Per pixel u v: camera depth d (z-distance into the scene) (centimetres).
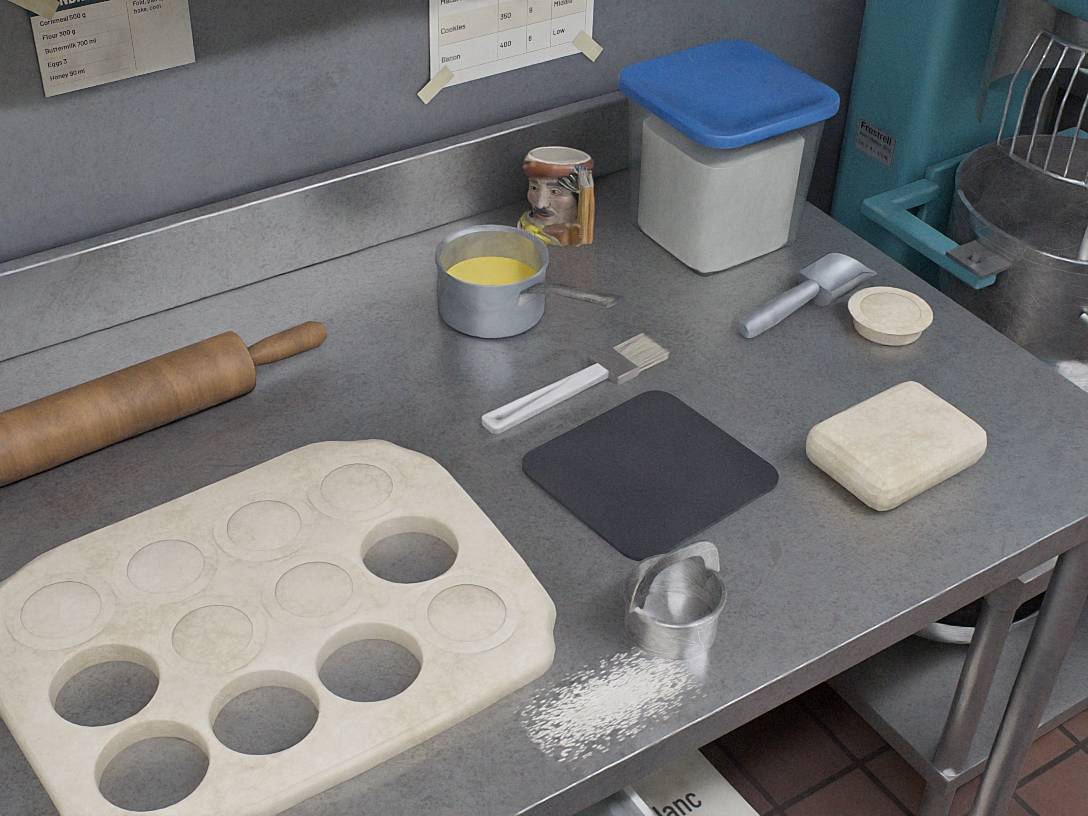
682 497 135.3
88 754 108.5
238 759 108.6
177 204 153.8
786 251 169.5
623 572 128.1
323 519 129.1
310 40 151.9
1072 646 219.6
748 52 167.2
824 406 147.1
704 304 160.6
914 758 204.7
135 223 152.2
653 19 176.1
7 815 106.7
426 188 167.4
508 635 119.0
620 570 128.3
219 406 144.5
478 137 168.0
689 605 125.3
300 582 123.0
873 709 209.4
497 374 149.8
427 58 161.2
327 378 148.5
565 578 127.4
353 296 159.9
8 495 133.6
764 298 161.8
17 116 138.8
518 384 148.6
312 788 108.1
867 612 125.2
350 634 120.2
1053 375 152.3
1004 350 155.5
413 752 112.3
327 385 147.6
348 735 110.7
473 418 144.1
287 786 107.0
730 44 168.0
